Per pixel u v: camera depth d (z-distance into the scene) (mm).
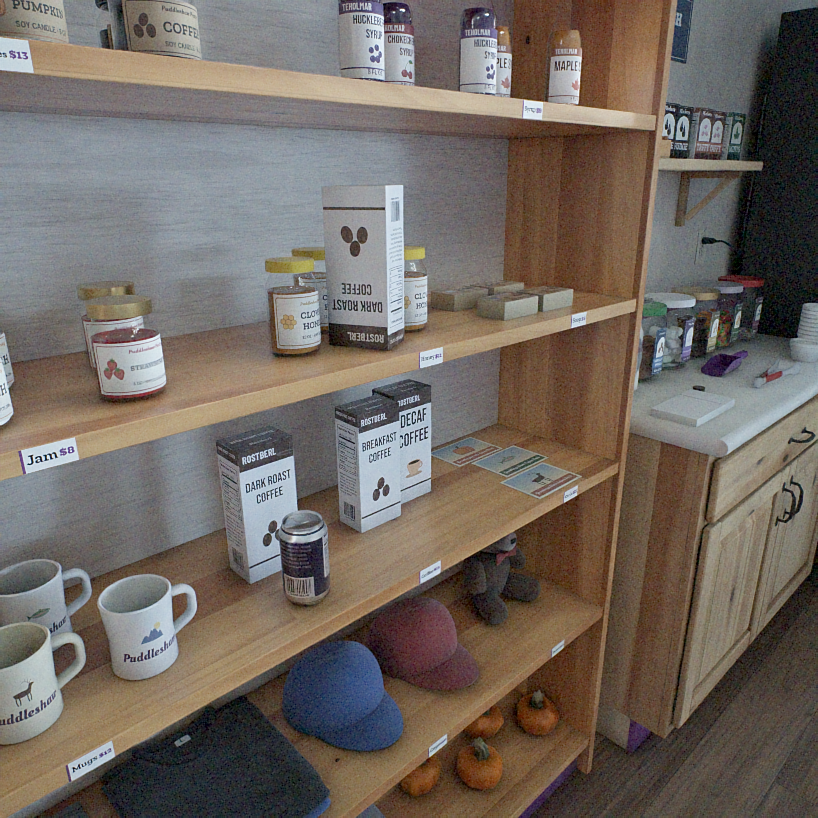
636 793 1595
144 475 993
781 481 1721
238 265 1018
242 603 913
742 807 1558
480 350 962
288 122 934
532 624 1426
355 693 1136
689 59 1857
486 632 1402
